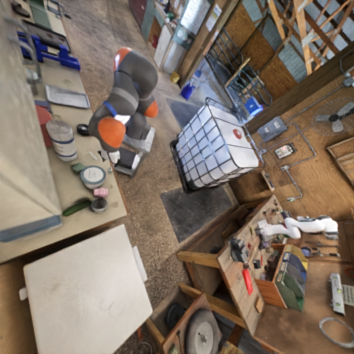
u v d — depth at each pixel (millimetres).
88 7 3002
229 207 3042
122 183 1840
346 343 835
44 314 588
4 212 250
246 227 1637
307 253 1581
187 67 3619
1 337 530
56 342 577
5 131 165
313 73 1941
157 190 2121
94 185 819
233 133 1963
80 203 778
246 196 3124
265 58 7876
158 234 1845
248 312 1149
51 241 682
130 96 631
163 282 1640
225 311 1318
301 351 885
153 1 3273
